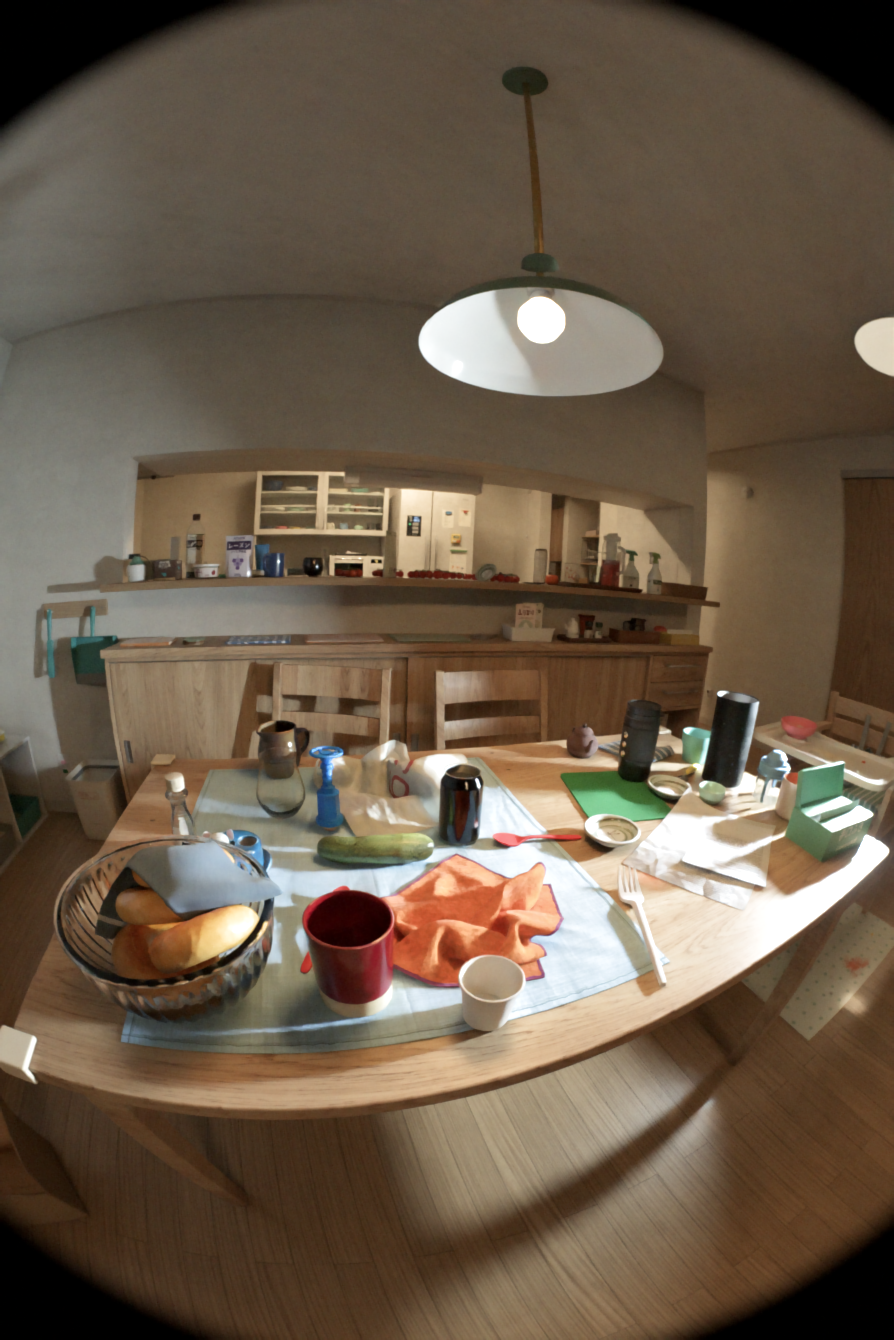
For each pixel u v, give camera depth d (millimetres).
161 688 1497
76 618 1546
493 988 393
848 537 2152
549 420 1971
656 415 2128
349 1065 302
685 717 2376
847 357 1196
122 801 1644
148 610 1653
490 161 718
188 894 317
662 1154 518
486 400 1868
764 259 850
